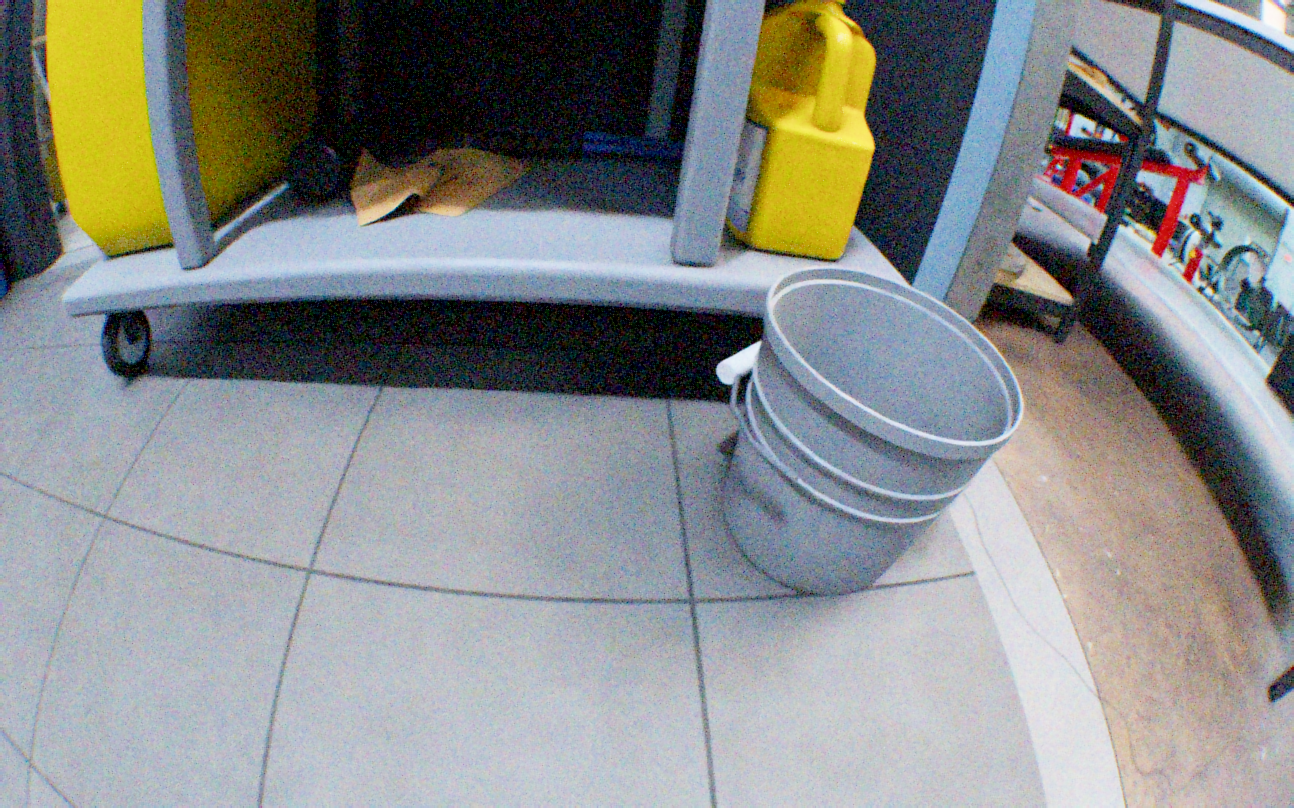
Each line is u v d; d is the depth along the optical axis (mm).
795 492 314
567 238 419
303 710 246
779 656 330
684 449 475
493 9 595
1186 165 7295
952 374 362
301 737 231
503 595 345
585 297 402
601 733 278
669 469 455
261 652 266
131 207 322
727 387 550
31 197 524
